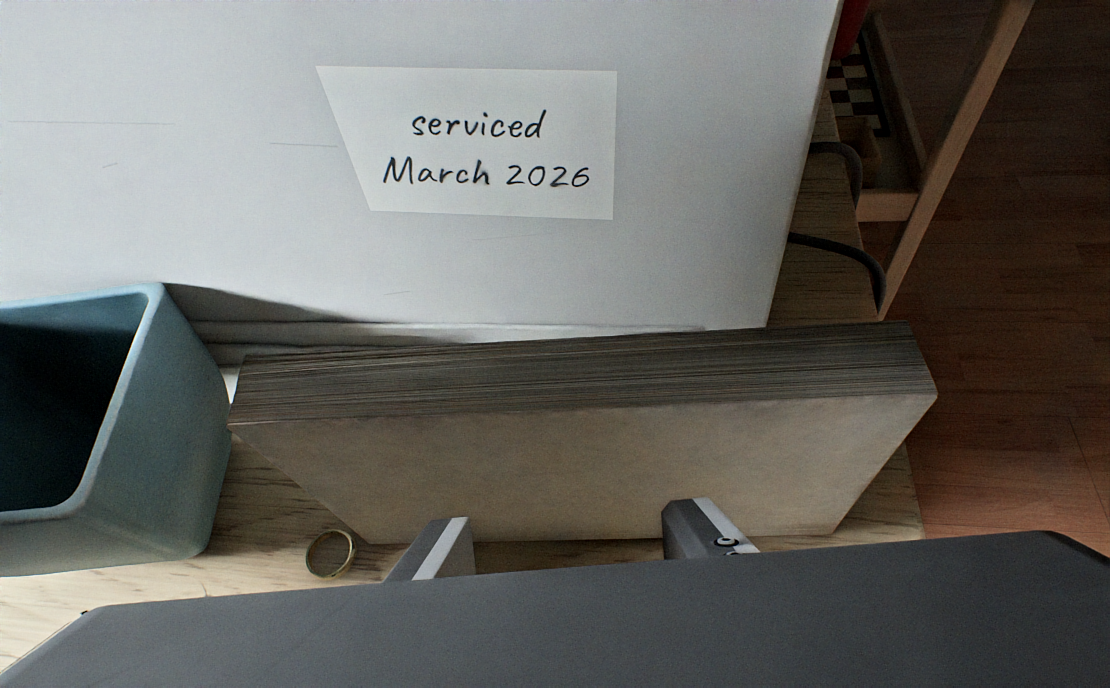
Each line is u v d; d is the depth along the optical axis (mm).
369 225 194
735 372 159
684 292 205
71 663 51
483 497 211
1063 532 930
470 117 159
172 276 226
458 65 148
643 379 161
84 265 226
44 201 201
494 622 52
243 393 173
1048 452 999
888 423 162
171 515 221
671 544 111
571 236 189
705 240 185
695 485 199
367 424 166
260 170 181
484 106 156
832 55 919
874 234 1291
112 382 264
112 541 201
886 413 158
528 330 226
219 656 50
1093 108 1426
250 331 245
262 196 189
